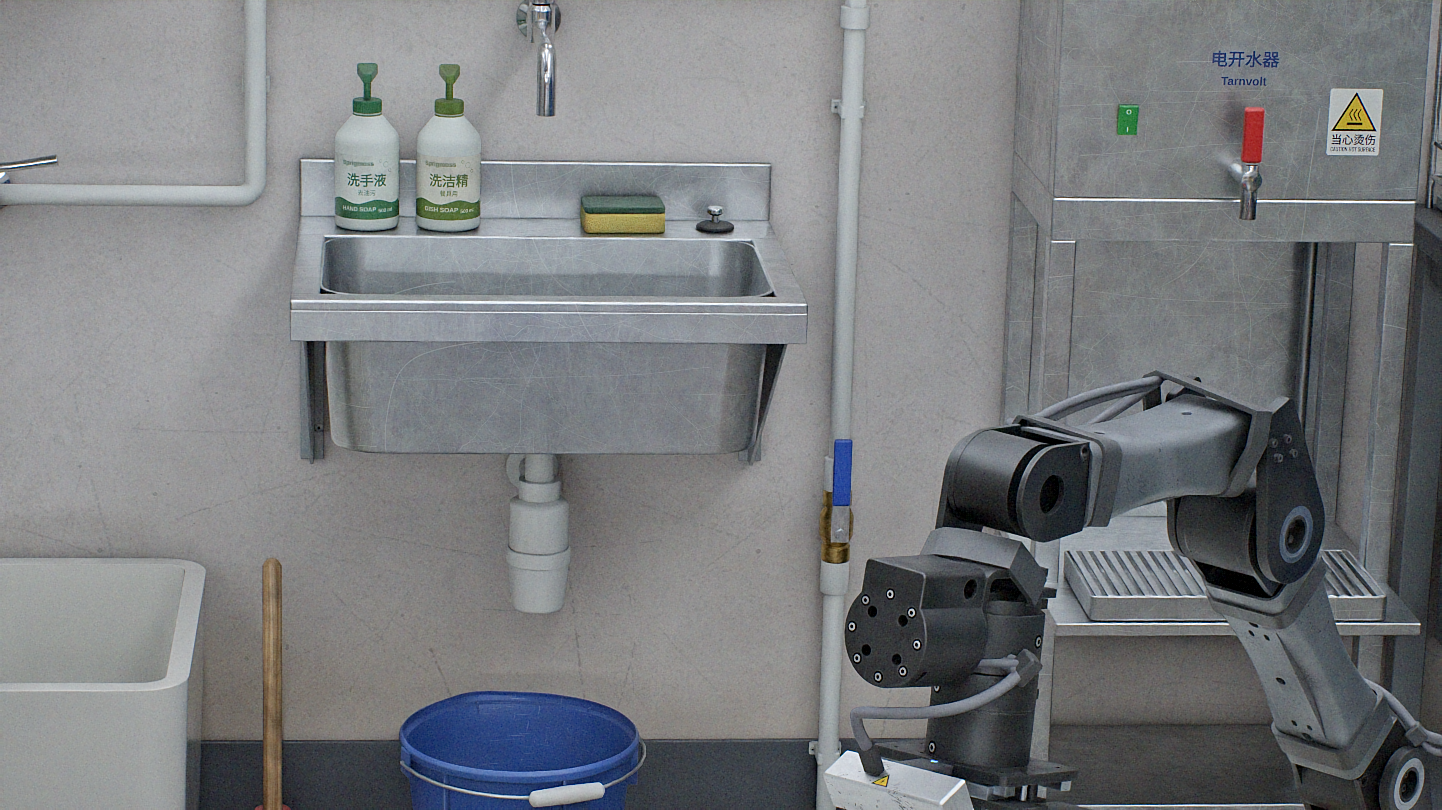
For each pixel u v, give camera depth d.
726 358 4.075
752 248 4.301
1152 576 4.322
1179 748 4.571
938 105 4.437
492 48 4.374
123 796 4.051
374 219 4.315
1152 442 2.227
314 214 4.394
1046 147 4.221
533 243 4.320
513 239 4.317
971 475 2.161
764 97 4.417
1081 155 4.170
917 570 2.098
